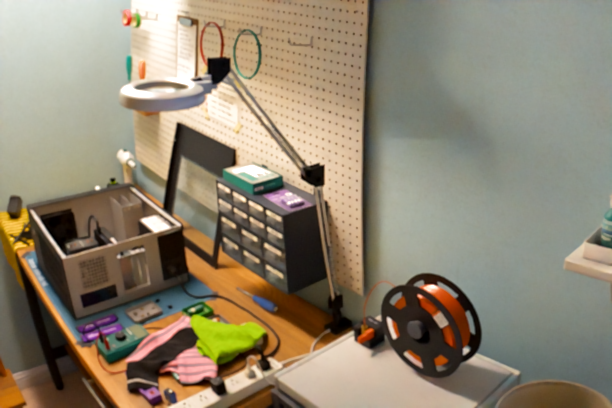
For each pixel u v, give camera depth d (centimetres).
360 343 108.7
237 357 121.1
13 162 158.9
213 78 102.8
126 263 130.5
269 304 143.2
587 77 109.6
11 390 126.0
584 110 110.4
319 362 103.6
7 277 153.5
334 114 139.8
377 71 134.8
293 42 145.6
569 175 113.0
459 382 104.7
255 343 124.7
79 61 183.8
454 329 98.3
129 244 130.2
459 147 125.0
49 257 119.5
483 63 120.4
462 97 123.6
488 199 122.6
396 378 103.1
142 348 111.6
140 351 110.7
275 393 95.2
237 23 158.1
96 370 99.0
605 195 109.7
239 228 142.3
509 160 119.2
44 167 171.7
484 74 120.4
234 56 151.4
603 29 107.4
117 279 126.4
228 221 144.7
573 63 110.8
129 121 207.3
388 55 132.7
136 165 211.5
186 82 98.9
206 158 170.2
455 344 100.3
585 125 110.6
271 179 145.1
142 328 116.8
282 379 95.9
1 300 149.5
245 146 161.0
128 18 188.3
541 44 113.7
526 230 118.7
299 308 148.8
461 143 124.7
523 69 116.0
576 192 112.6
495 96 119.6
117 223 154.0
